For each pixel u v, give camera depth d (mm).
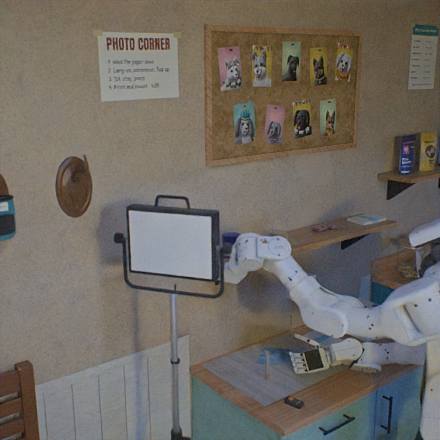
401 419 2452
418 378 2472
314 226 2633
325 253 2752
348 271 2883
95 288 2044
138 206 1705
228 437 2248
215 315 2408
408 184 2842
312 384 2236
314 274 2733
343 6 2517
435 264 1730
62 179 1885
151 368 2254
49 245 1911
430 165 2932
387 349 2183
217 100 2193
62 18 1797
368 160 2814
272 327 2628
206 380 2284
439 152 3047
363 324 1678
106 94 1930
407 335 1599
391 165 2931
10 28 1710
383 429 2382
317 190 2637
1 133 1751
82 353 2062
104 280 2060
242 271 1907
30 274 1890
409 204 3088
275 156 2417
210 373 2319
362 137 2755
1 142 1756
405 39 2810
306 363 2246
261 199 2440
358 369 2258
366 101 2724
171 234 1680
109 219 2026
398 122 2899
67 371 2040
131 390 2217
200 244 1658
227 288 2420
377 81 2745
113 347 2136
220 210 2318
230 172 2312
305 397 2149
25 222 1848
